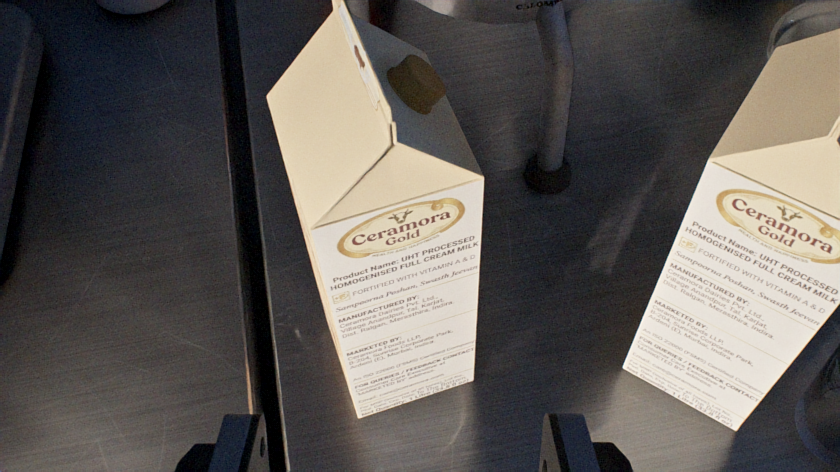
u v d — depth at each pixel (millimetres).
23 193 608
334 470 497
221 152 622
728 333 431
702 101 633
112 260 577
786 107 337
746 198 352
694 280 415
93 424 516
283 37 680
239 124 1029
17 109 606
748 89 637
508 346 534
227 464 147
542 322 542
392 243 365
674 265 415
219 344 541
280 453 1168
